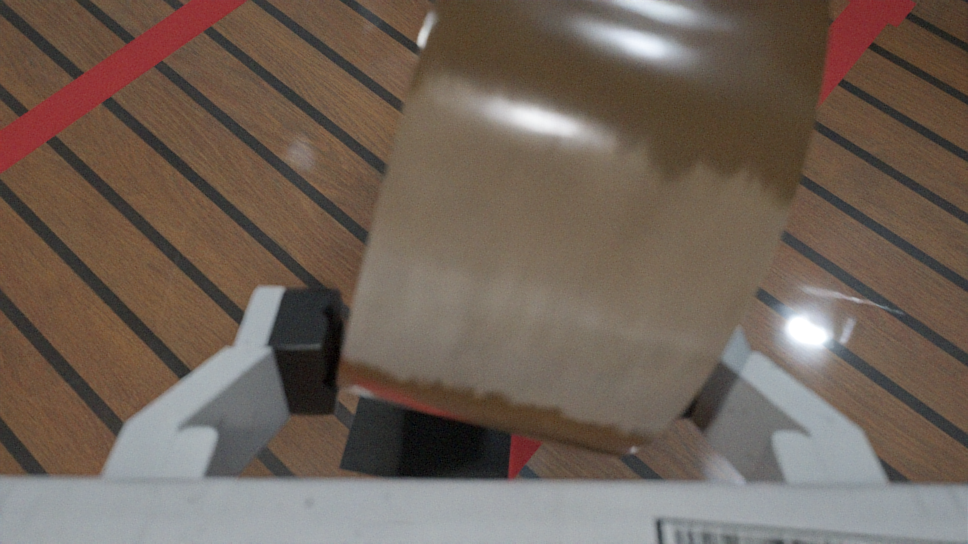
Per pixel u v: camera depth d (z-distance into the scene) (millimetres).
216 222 437
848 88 480
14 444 380
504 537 81
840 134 464
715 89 87
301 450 378
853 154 457
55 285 419
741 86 87
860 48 494
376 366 105
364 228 435
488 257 90
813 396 108
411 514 83
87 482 87
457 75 84
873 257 426
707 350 95
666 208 88
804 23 91
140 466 97
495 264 90
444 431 200
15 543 80
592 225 88
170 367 398
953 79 483
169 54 493
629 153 86
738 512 84
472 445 200
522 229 88
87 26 504
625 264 90
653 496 86
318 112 472
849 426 103
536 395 105
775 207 89
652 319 93
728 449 121
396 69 487
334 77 485
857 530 82
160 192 446
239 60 491
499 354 99
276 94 479
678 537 81
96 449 378
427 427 199
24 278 421
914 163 454
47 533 81
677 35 87
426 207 87
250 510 83
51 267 424
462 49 83
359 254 427
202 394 107
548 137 85
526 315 94
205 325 408
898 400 389
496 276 91
